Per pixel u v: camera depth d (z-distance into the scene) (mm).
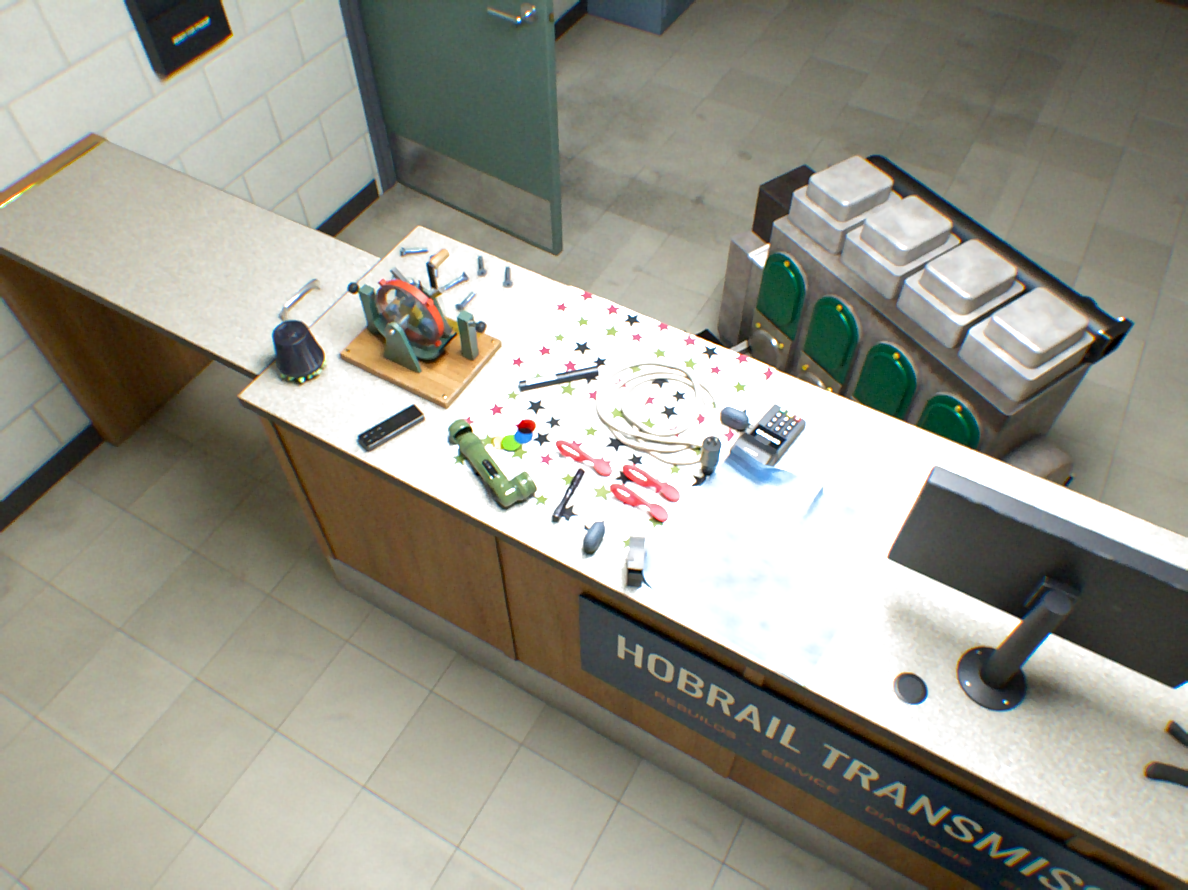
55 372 2841
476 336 2028
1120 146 4166
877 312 2466
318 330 2149
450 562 2176
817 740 1798
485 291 2232
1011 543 1406
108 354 2914
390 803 2405
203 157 3011
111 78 2611
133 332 2967
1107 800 1513
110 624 2709
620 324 2166
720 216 3852
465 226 3804
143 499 2976
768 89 4428
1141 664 1495
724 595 1735
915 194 2608
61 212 2402
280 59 3132
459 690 2592
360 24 3384
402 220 3825
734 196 3933
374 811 2393
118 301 2204
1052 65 4572
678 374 2060
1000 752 1560
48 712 2547
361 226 3800
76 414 2976
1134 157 4117
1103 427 3180
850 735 1717
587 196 3927
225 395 3245
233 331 2146
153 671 2622
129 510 2950
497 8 2978
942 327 2358
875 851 2107
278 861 2318
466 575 2183
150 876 2295
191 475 3035
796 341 2840
